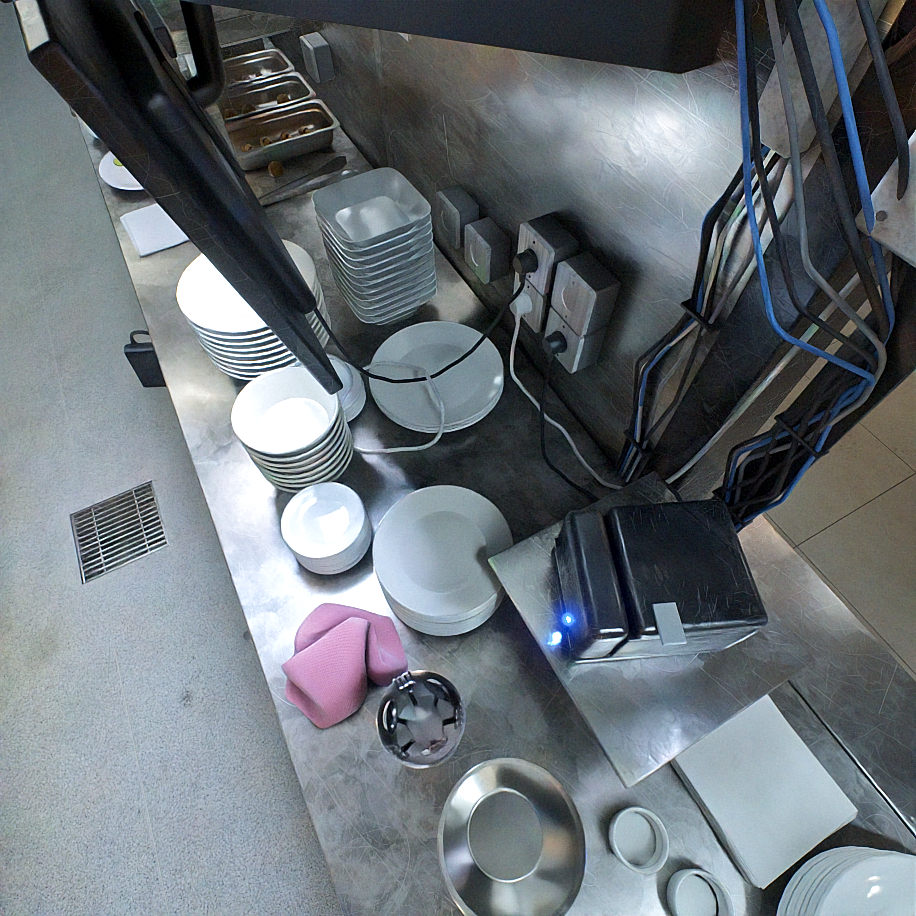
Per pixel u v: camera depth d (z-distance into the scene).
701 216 0.610
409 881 0.701
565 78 0.710
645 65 0.488
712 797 0.708
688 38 0.488
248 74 1.783
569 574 0.634
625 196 0.702
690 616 0.565
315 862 1.443
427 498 0.853
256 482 1.009
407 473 1.013
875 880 0.616
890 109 0.366
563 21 0.422
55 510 2.003
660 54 0.487
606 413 0.970
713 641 0.611
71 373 2.339
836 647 0.838
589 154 0.729
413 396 1.069
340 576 0.913
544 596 0.720
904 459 2.036
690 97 0.560
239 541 0.949
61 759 1.580
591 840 0.719
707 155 0.571
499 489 0.991
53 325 2.490
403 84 1.143
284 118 1.585
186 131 0.466
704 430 0.738
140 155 0.384
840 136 0.441
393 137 1.313
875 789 0.742
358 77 1.352
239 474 1.019
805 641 0.843
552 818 0.610
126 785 1.543
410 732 0.753
